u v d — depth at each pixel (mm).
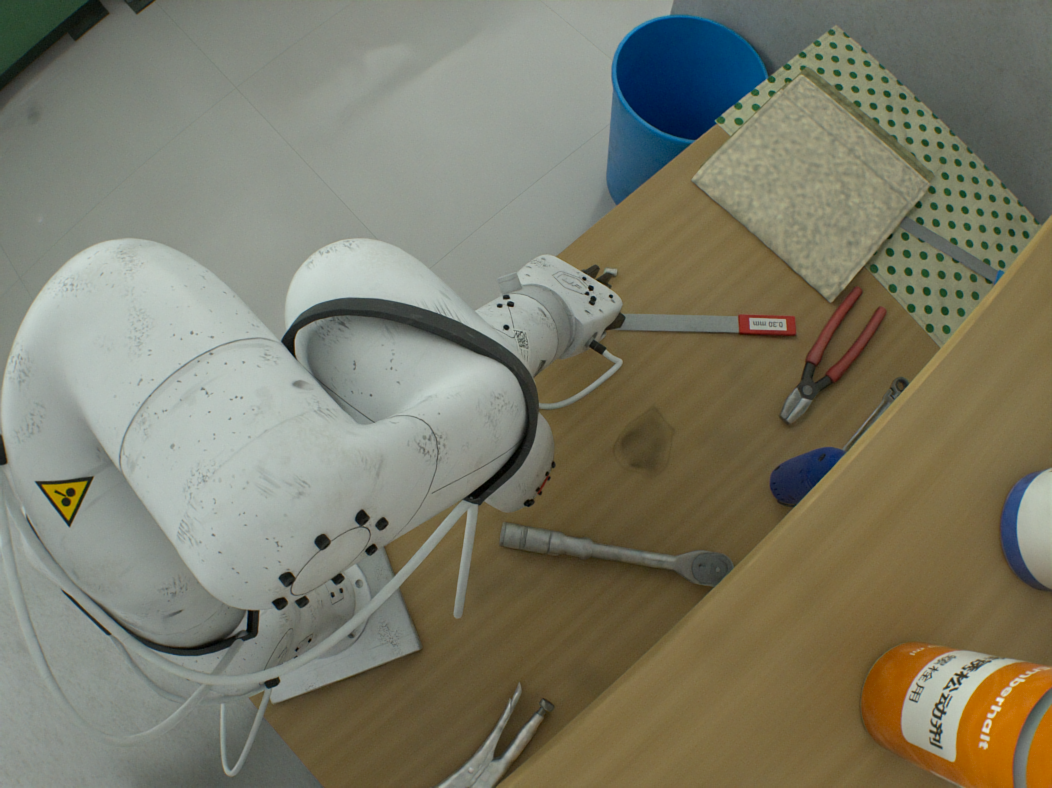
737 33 1392
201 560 243
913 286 866
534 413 354
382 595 380
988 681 244
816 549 349
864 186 875
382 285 347
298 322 335
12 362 270
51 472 284
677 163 899
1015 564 337
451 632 796
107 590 316
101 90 1895
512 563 810
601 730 334
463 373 328
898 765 328
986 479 354
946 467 356
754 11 1333
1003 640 339
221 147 1846
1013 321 371
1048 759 189
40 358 268
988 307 372
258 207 1810
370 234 1792
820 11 1196
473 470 331
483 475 350
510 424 341
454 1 1926
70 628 939
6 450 281
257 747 1161
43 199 1831
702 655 341
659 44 1476
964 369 366
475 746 773
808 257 859
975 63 1003
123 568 312
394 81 1876
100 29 1941
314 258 362
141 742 324
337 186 1818
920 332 856
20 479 283
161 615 352
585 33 1901
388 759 770
